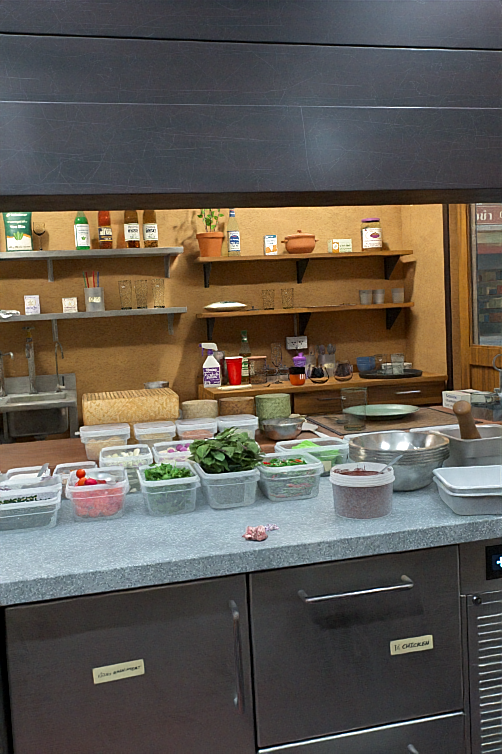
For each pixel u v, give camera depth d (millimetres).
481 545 1392
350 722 1339
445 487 1379
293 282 4211
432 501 1448
